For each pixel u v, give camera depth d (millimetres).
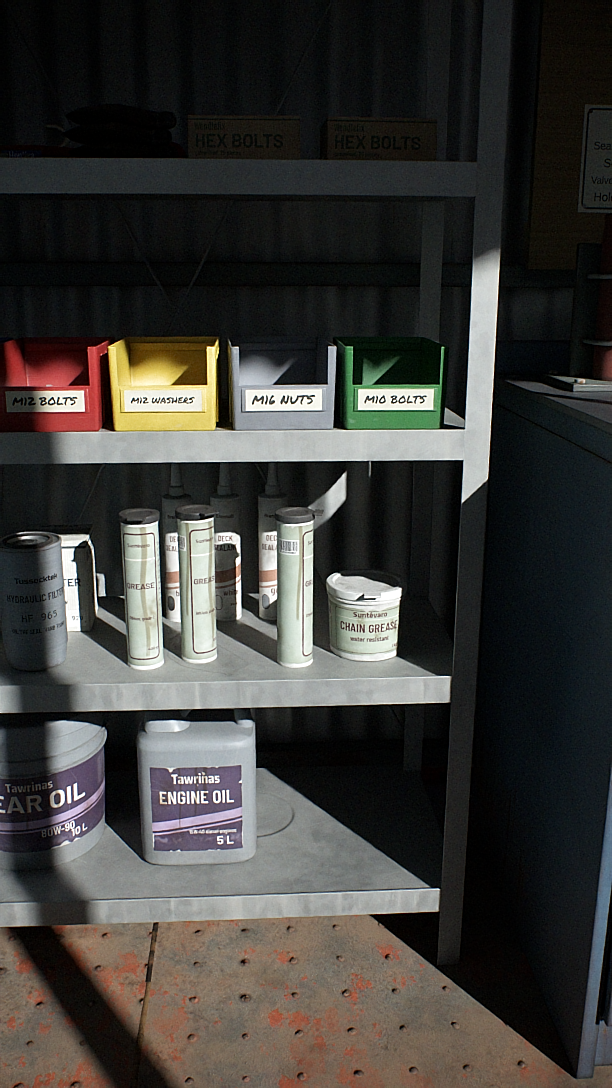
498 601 1683
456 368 1733
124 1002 1435
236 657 1461
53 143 1593
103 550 1797
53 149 1387
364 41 1584
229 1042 1361
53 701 1346
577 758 1283
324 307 1691
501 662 1668
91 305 1676
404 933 1593
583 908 1264
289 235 1651
